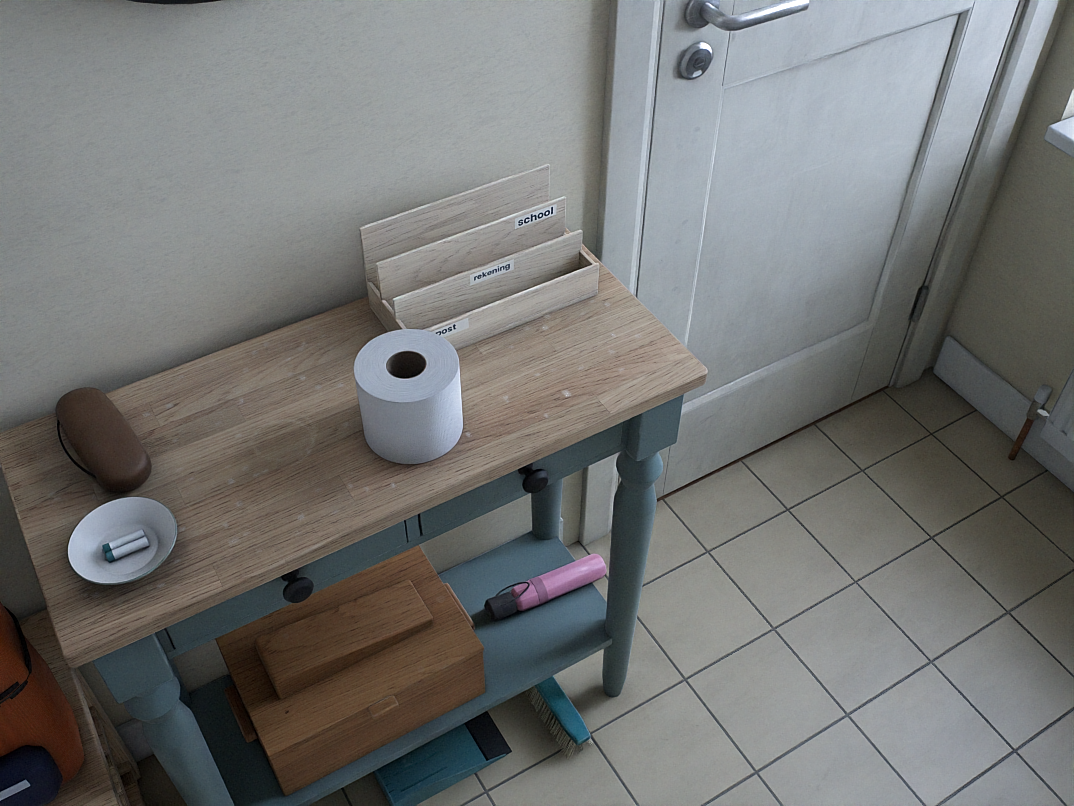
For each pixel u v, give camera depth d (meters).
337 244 1.301
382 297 1.276
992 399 2.263
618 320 1.323
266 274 1.274
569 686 1.861
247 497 1.130
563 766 1.760
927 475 2.191
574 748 1.757
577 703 1.839
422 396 1.096
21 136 1.013
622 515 1.458
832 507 2.134
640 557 1.527
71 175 1.065
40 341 1.169
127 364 1.251
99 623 1.022
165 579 1.058
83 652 1.003
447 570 1.896
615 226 1.522
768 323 1.956
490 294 1.311
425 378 1.113
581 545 2.070
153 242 1.165
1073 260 1.966
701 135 1.518
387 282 1.265
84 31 0.981
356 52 1.146
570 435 1.196
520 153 1.361
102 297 1.175
